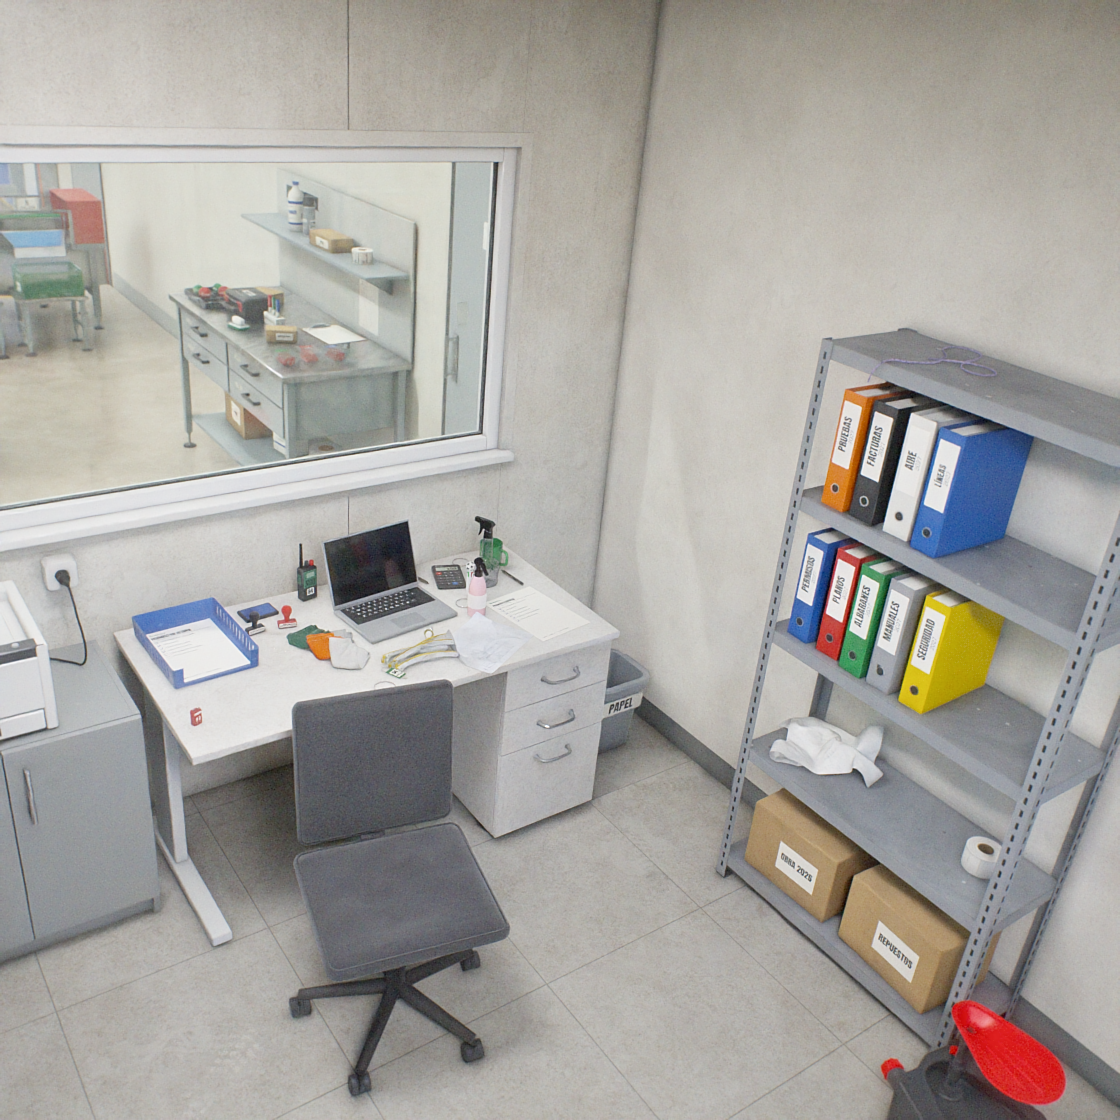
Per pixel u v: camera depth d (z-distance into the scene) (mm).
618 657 4224
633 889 3548
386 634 3386
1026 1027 3161
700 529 3888
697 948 3345
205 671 3144
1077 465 2694
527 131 3447
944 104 2790
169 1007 2998
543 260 3686
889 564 2934
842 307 3182
